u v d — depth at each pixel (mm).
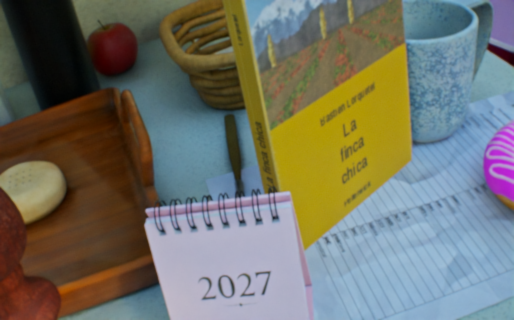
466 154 462
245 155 517
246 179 488
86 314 395
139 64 716
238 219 300
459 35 416
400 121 439
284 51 333
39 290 303
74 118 606
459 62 429
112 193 497
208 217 300
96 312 395
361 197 435
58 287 377
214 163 516
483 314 336
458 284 358
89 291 384
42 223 479
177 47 560
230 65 527
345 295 370
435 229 402
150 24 778
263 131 350
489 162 407
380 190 447
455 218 407
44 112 595
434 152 472
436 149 475
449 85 439
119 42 672
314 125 372
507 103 510
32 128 595
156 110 612
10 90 735
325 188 402
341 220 427
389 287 368
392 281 372
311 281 379
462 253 379
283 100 346
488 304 340
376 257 392
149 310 389
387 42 396
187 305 323
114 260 428
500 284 351
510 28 1449
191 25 657
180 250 311
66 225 472
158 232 308
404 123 443
